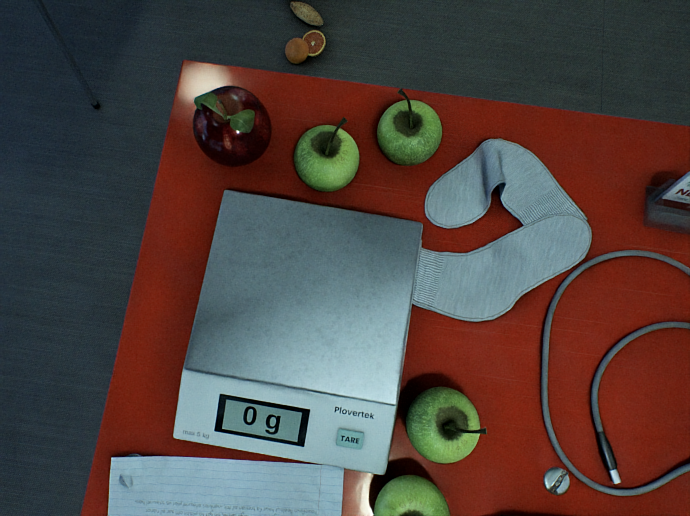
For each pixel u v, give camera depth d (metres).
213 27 1.578
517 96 1.548
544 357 0.490
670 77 1.572
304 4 1.546
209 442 0.455
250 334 0.452
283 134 0.539
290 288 0.462
